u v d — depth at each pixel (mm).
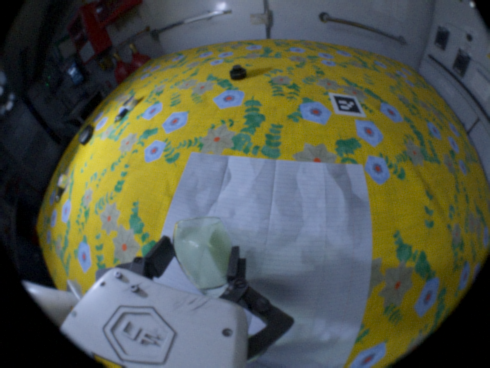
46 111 1348
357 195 171
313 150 230
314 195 184
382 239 122
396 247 105
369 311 59
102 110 483
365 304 70
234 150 249
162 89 447
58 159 1787
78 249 122
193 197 203
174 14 699
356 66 425
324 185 191
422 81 378
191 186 215
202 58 587
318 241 146
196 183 217
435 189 125
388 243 114
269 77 391
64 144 2041
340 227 150
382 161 194
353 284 97
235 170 225
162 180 226
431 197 121
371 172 187
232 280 82
